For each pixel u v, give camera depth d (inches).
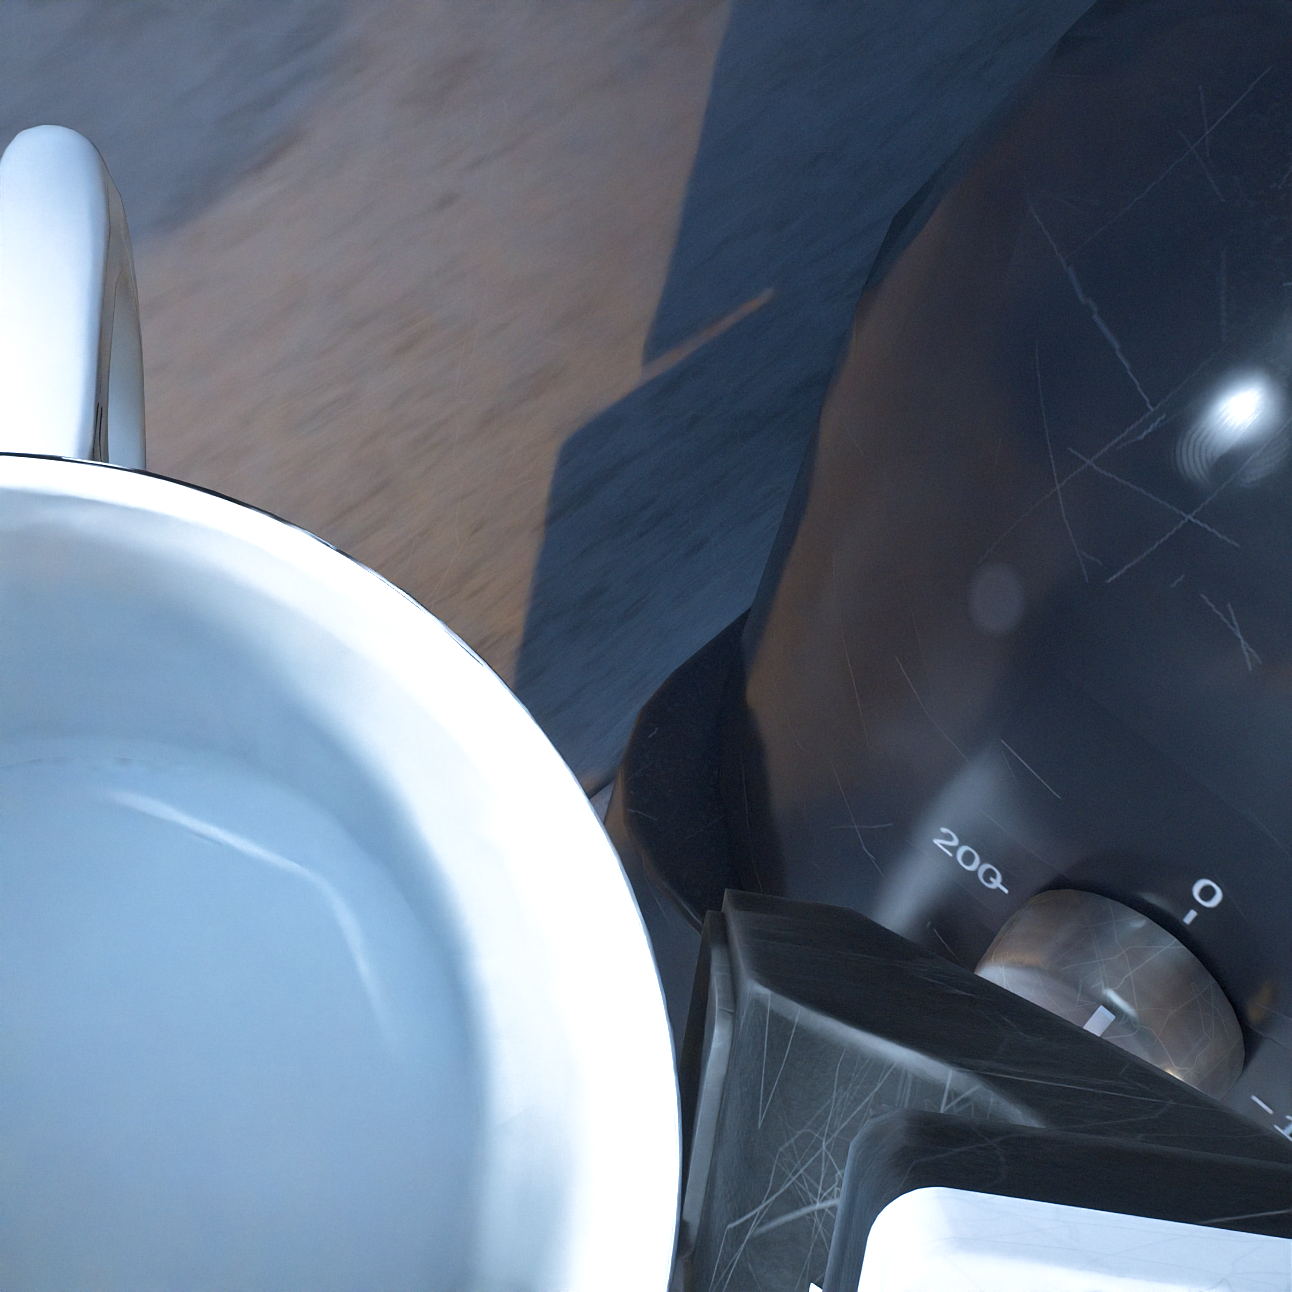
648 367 14.63
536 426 13.91
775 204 14.37
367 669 4.95
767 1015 4.28
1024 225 8.87
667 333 14.48
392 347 11.78
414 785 5.68
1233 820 8.56
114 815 7.14
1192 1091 4.04
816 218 15.06
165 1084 6.97
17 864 7.05
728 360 15.64
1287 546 8.01
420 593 14.33
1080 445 8.54
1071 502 8.60
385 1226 6.99
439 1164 7.05
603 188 12.37
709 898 12.39
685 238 13.67
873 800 10.42
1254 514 8.04
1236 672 8.32
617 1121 4.66
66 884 7.06
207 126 9.26
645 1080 4.55
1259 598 8.15
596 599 16.99
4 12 7.91
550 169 11.76
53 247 5.03
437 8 9.94
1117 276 8.48
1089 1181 2.41
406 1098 7.10
